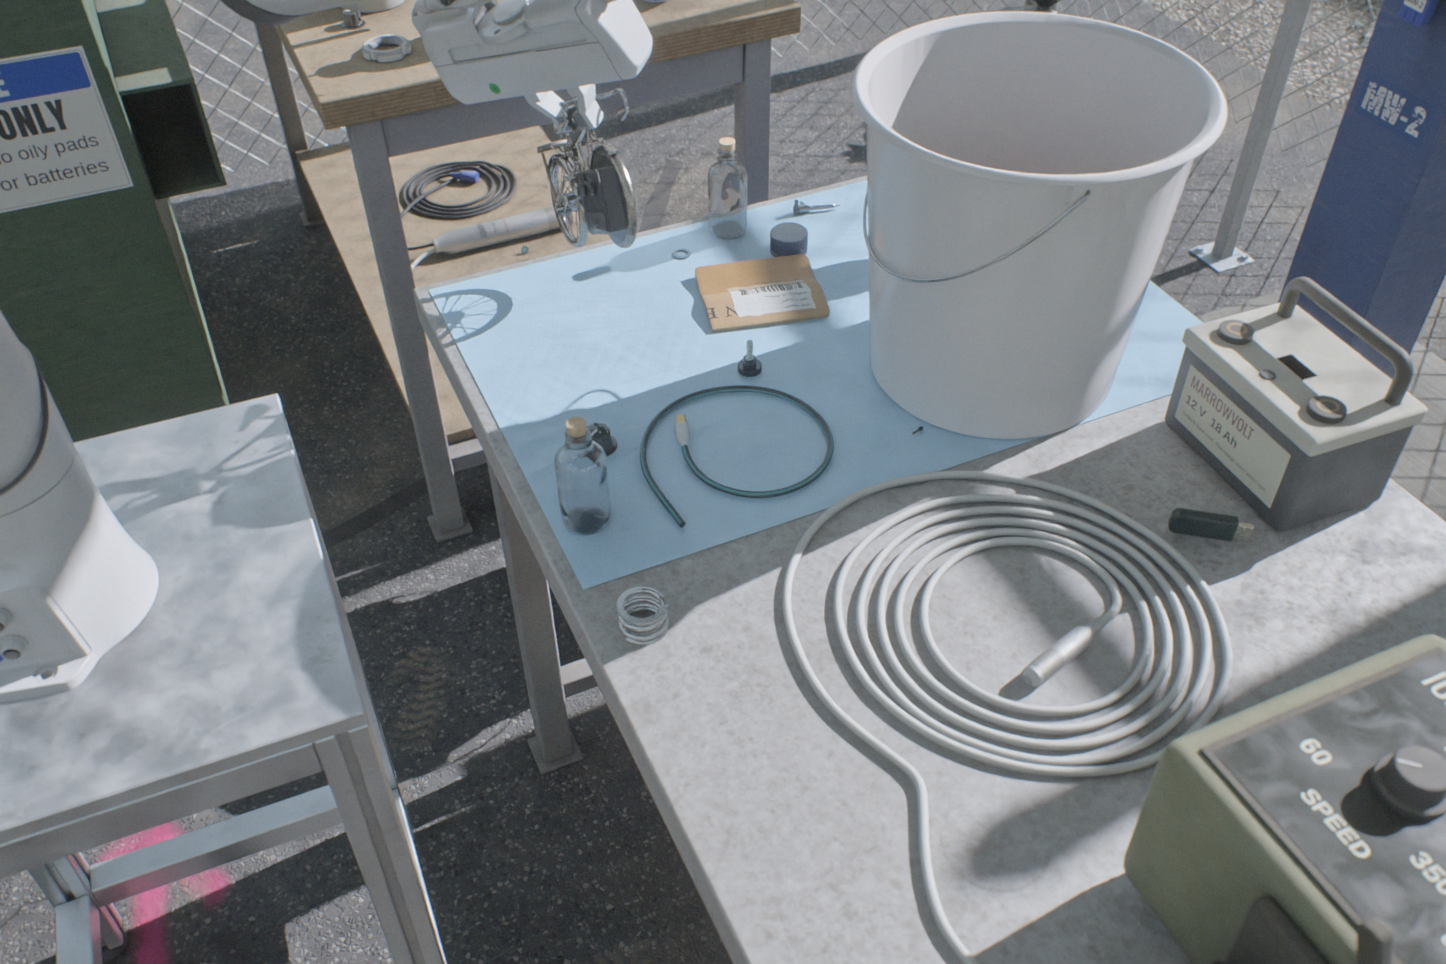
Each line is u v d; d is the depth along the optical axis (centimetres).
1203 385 104.3
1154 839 73.5
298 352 245.4
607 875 164.2
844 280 126.9
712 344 119.5
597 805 171.8
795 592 96.9
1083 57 108.8
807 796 83.8
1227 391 101.8
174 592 102.5
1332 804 66.9
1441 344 243.5
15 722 93.5
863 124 309.5
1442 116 174.3
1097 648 92.7
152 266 189.1
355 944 157.9
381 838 105.1
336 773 96.8
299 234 275.9
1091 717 88.2
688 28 170.3
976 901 78.4
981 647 92.8
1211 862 69.0
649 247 131.6
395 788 157.8
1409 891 63.4
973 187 92.4
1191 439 107.6
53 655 96.3
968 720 87.5
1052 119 112.9
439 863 165.8
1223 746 69.6
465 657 190.5
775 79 327.3
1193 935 72.8
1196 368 104.6
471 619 195.9
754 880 79.5
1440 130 175.8
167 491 111.1
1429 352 230.4
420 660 190.2
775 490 104.1
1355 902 63.0
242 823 154.5
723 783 84.6
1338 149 191.1
